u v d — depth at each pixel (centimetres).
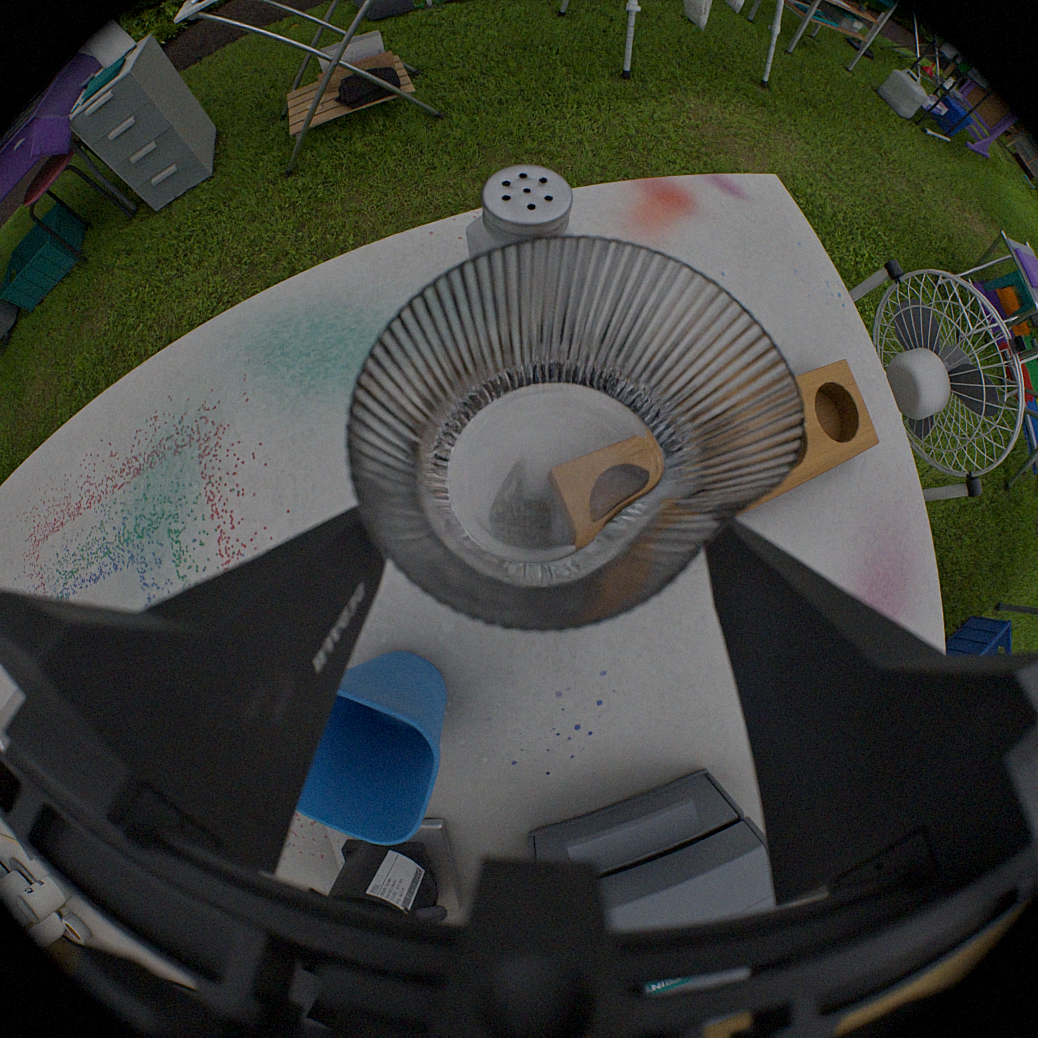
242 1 113.3
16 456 99.4
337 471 24.8
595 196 25.8
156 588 24.3
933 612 24.9
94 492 24.5
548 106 104.7
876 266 103.0
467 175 104.9
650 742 24.3
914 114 114.6
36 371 100.5
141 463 24.6
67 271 101.1
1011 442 26.9
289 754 6.4
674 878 15.7
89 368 101.2
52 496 24.4
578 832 22.1
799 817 5.2
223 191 103.3
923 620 24.8
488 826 24.0
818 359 25.5
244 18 111.3
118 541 24.4
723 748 24.3
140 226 102.8
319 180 103.9
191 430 24.7
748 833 16.5
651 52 109.7
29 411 99.5
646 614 24.7
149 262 102.4
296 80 90.7
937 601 24.9
